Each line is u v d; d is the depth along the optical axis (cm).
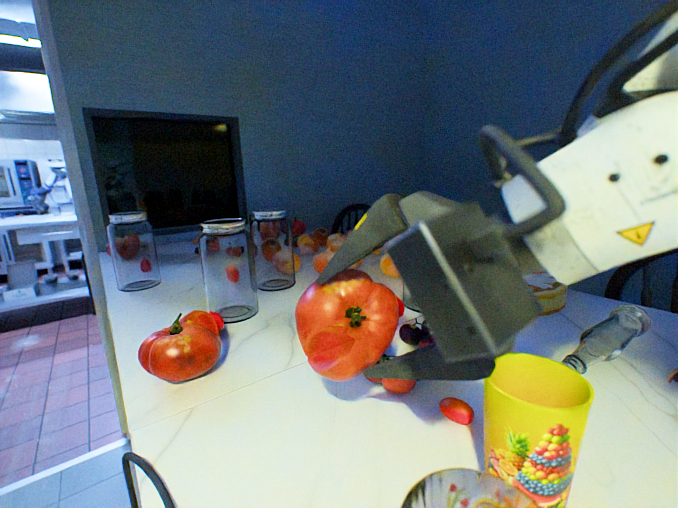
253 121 174.1
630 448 36.6
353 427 41.0
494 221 23.0
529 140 24.7
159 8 143.1
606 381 47.9
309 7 181.7
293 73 182.5
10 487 140.2
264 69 173.1
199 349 49.1
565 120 22.1
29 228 279.8
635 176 16.6
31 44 356.1
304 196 198.7
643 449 36.4
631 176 16.7
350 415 43.0
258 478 34.6
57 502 133.1
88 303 346.7
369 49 208.6
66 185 322.9
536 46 182.2
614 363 52.1
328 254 98.3
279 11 172.7
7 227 270.6
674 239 17.2
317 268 97.9
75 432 169.7
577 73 169.5
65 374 220.9
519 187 20.9
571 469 26.9
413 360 29.3
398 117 231.5
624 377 48.6
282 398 46.7
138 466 36.5
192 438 40.2
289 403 45.6
